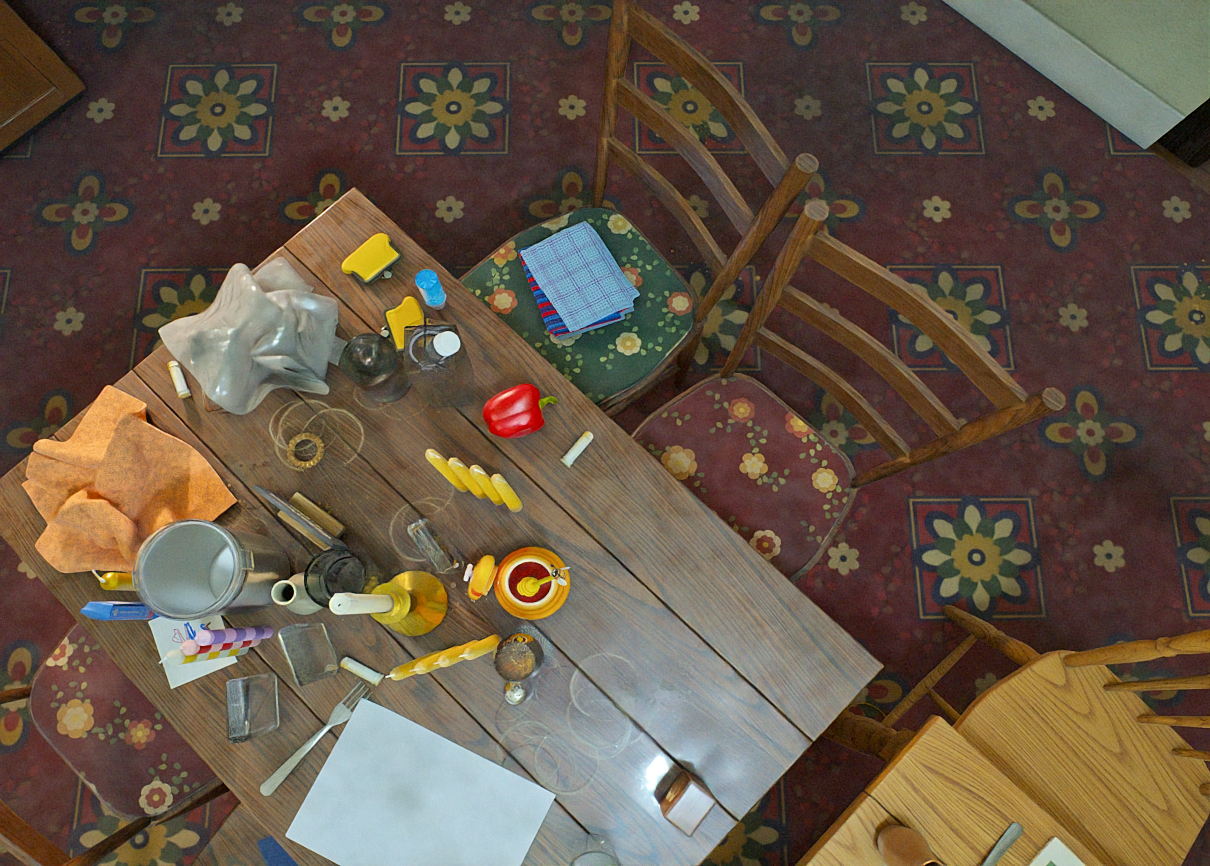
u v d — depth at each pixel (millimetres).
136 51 2139
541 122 2099
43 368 1940
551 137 2090
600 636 1094
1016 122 2112
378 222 1228
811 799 1738
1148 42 1894
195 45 2144
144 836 1709
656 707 1074
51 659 1353
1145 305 2000
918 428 1924
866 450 1911
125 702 1339
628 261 1523
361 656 1086
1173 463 1911
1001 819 1046
